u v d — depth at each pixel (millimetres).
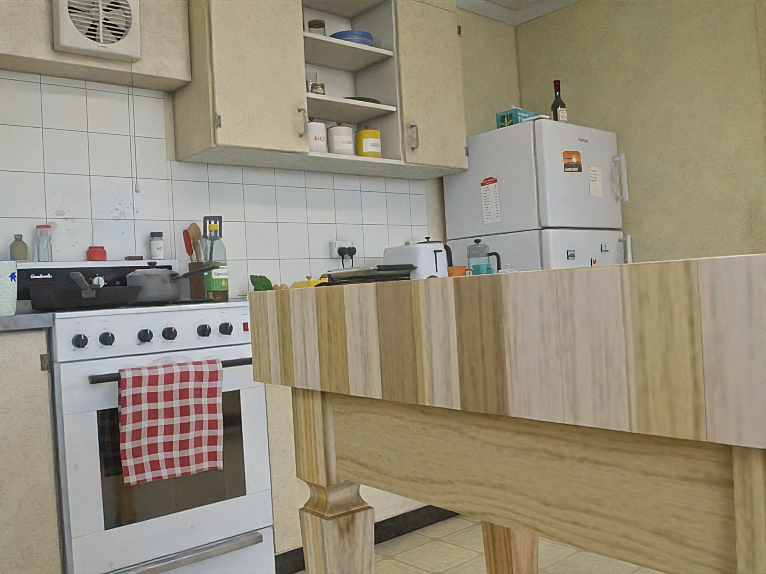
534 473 779
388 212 3383
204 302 2255
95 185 2490
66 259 2415
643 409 603
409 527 2682
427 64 3166
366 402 1019
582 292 648
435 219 3598
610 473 702
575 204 3231
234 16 2536
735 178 3198
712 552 620
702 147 3306
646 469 670
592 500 720
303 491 2298
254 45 2586
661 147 3459
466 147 3307
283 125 2654
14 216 2312
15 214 2314
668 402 584
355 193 3257
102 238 2499
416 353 835
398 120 3066
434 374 812
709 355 555
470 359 765
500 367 731
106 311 1880
